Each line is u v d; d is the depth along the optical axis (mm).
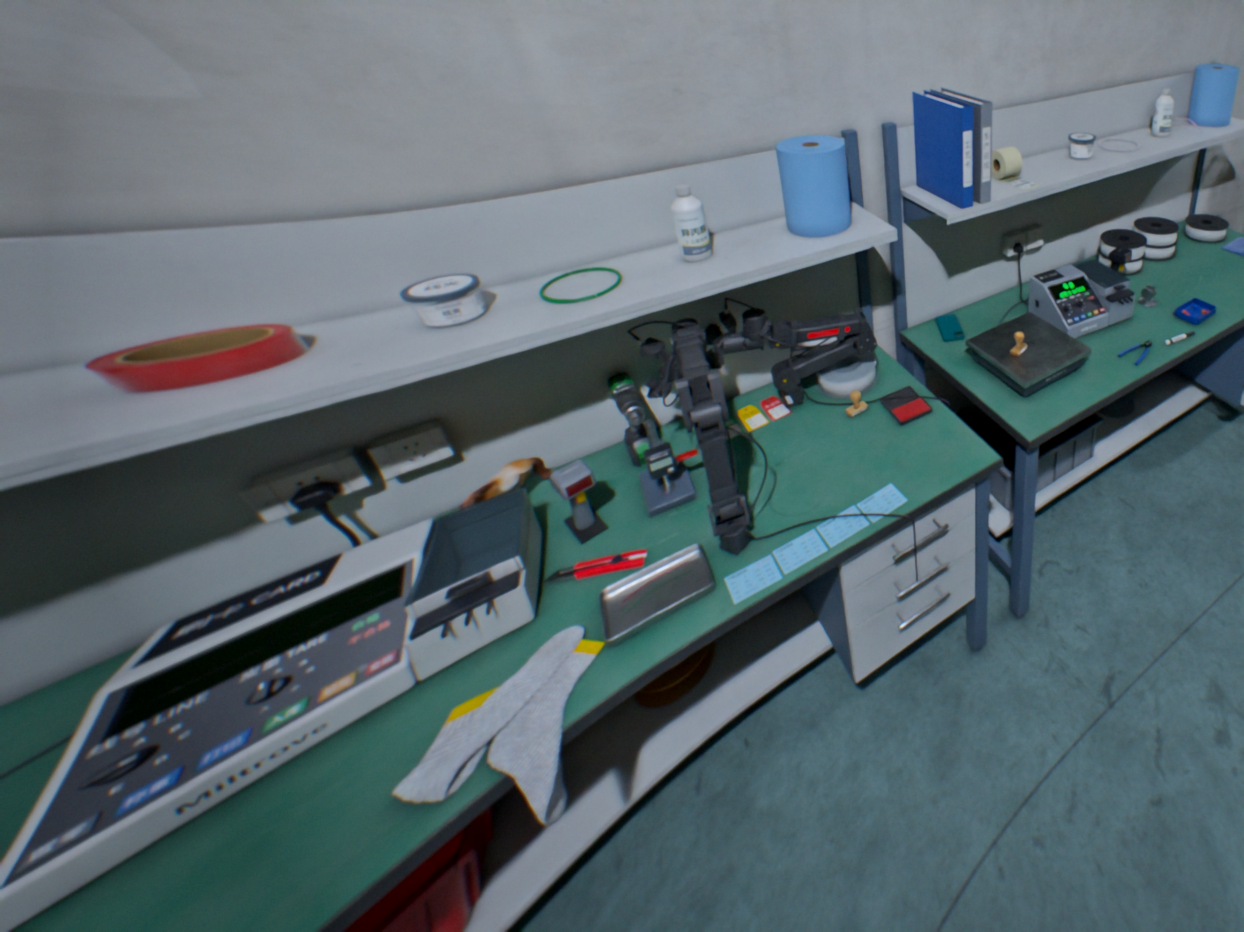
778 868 1742
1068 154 2472
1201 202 3398
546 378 1664
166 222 1304
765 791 1848
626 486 1687
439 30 1343
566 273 1560
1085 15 2401
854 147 1958
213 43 1254
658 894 1747
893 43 1953
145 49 1239
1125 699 2031
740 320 1943
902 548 1688
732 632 1987
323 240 1356
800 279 2019
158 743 1253
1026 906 1684
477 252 1479
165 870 1231
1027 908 1682
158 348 1270
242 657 1287
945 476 1719
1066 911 1683
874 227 1839
